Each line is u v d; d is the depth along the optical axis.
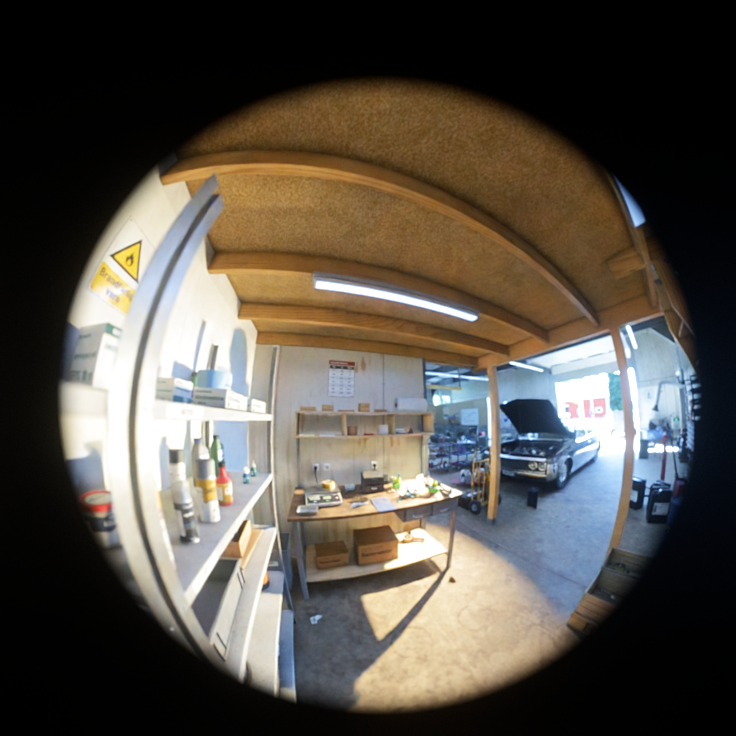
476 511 2.648
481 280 1.161
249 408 0.797
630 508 1.360
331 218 0.731
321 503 1.423
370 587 1.347
